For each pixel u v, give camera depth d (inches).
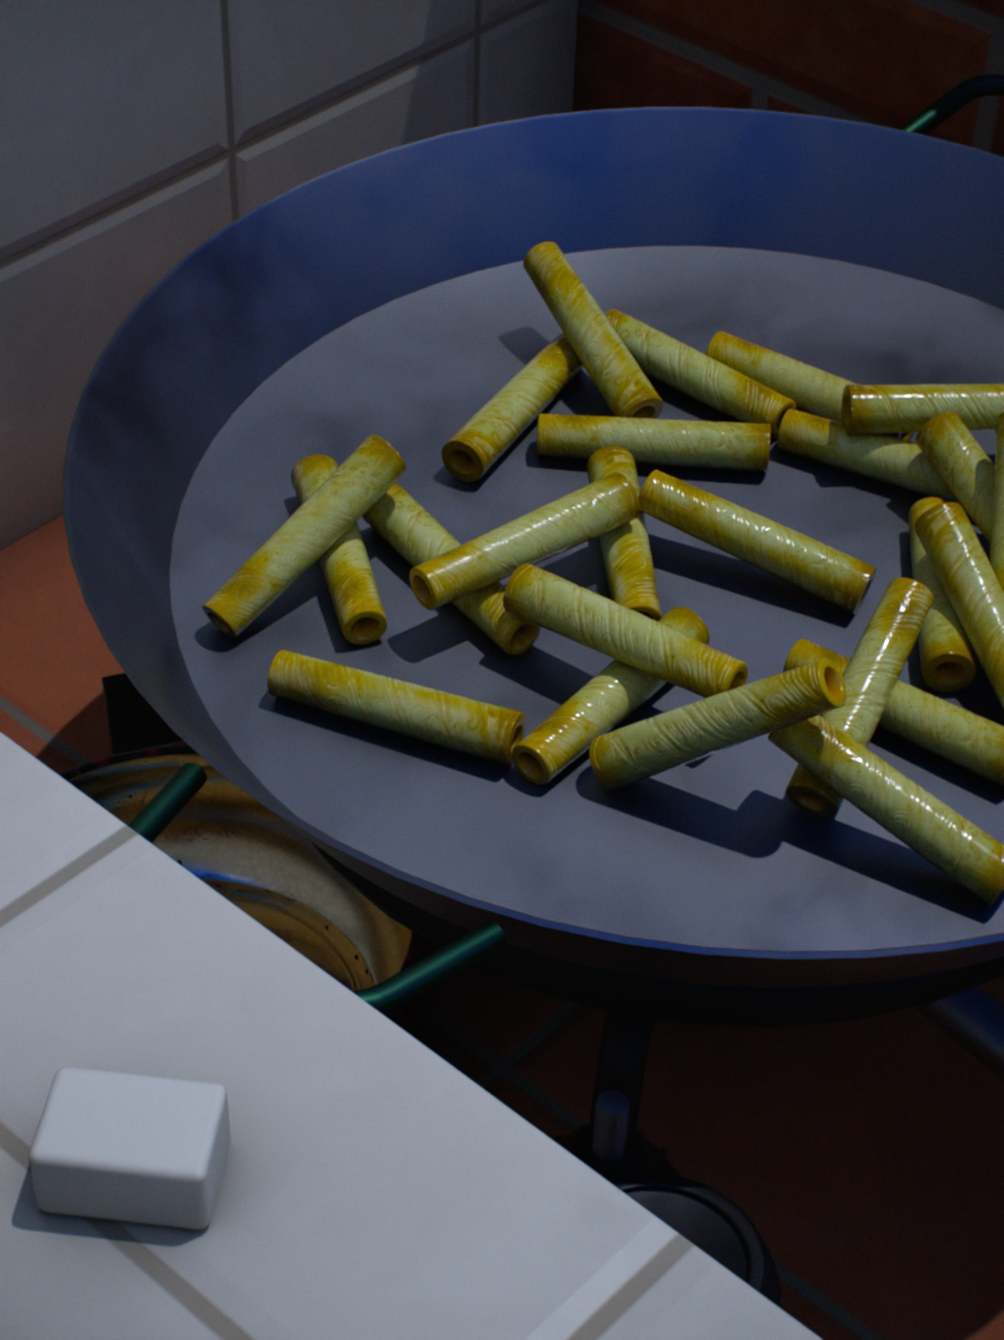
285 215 34.60
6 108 36.18
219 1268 17.23
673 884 27.48
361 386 34.17
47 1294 17.03
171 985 19.15
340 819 28.10
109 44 37.12
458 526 31.98
